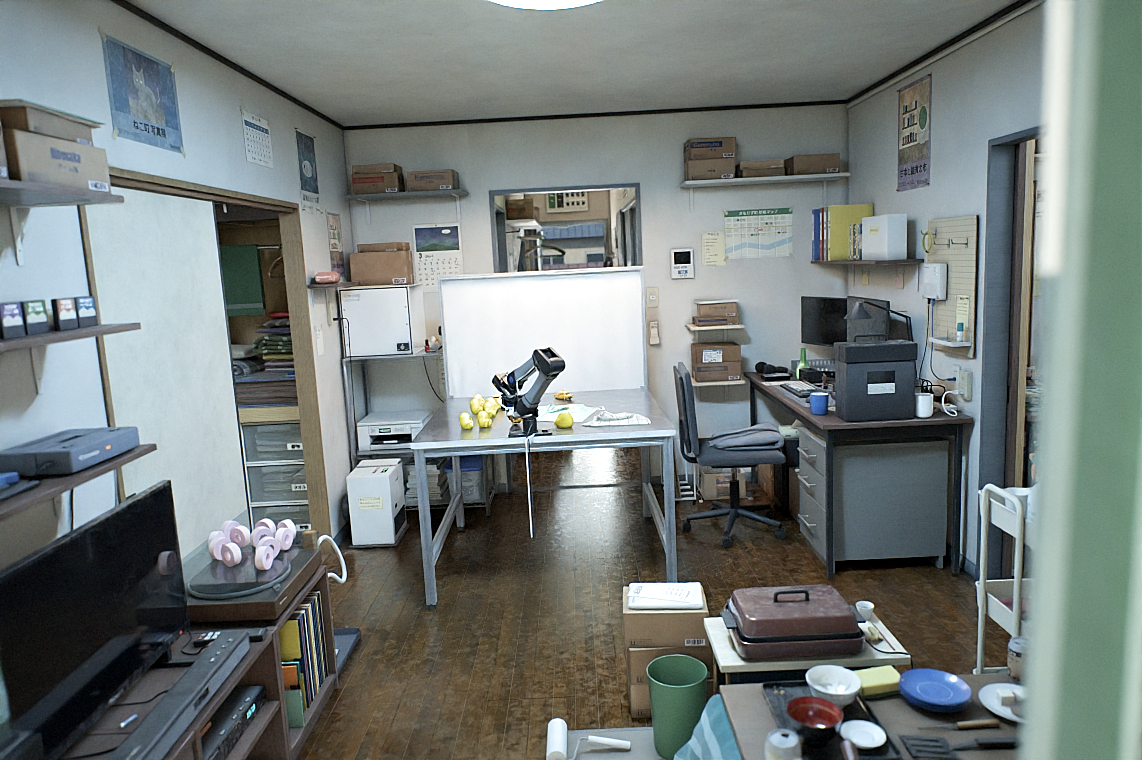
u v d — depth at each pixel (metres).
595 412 3.680
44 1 2.025
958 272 3.371
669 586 2.586
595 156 4.697
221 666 1.940
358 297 4.370
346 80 3.540
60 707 1.608
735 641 2.158
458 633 3.127
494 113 4.504
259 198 3.346
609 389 4.288
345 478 4.393
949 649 2.814
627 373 4.268
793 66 3.710
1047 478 0.481
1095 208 0.428
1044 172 0.451
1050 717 0.489
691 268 4.768
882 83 4.105
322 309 4.137
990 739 1.595
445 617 3.274
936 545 3.495
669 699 2.220
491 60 3.319
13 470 1.728
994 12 2.985
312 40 2.900
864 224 3.994
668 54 3.368
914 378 3.314
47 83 2.021
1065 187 0.452
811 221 4.748
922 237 3.744
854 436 3.365
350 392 4.571
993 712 1.711
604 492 4.898
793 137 4.676
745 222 4.750
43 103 2.002
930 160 3.622
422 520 3.298
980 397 3.276
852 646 2.092
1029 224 3.176
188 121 2.768
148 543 1.974
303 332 3.898
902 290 4.002
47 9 2.035
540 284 4.197
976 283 3.260
